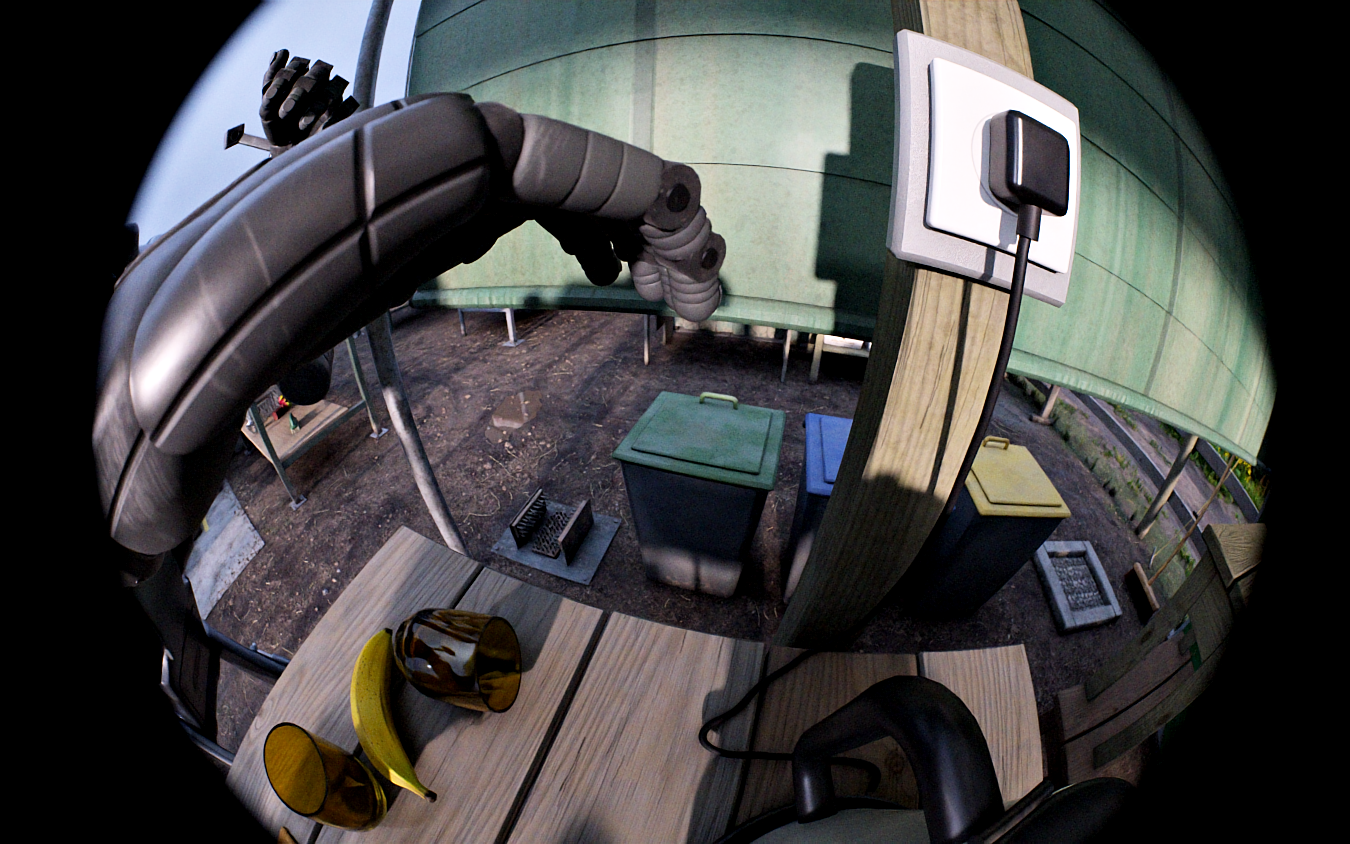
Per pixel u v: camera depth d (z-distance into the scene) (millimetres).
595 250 129
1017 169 82
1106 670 259
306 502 1211
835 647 325
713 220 320
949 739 59
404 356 2832
